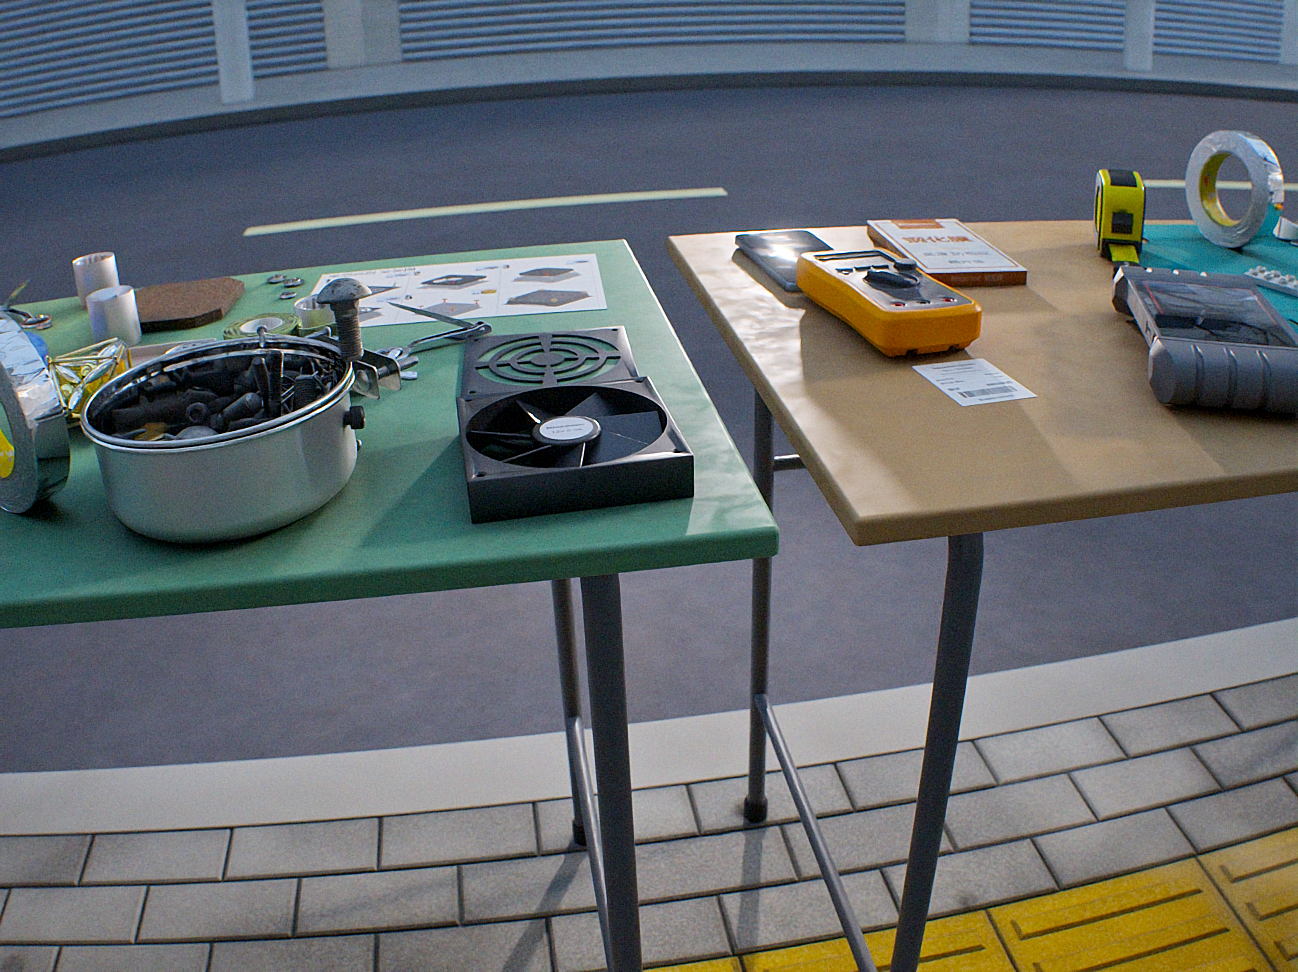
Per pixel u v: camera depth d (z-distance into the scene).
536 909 1.276
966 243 1.027
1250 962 1.127
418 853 1.358
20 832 1.349
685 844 1.373
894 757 1.507
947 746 0.724
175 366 0.655
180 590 0.538
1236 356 0.686
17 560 0.561
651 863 1.344
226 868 1.324
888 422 0.695
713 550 0.578
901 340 0.778
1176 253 1.052
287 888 1.296
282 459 0.565
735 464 0.647
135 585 0.538
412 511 0.605
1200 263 1.021
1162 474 0.623
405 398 0.749
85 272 0.965
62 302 1.012
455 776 1.490
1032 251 1.056
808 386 0.750
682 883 1.312
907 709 1.598
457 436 0.691
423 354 0.825
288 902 1.274
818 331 0.848
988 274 0.947
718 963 1.202
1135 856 1.304
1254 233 1.033
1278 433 0.672
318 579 0.548
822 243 1.040
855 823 1.395
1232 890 1.236
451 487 0.629
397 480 0.639
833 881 1.041
